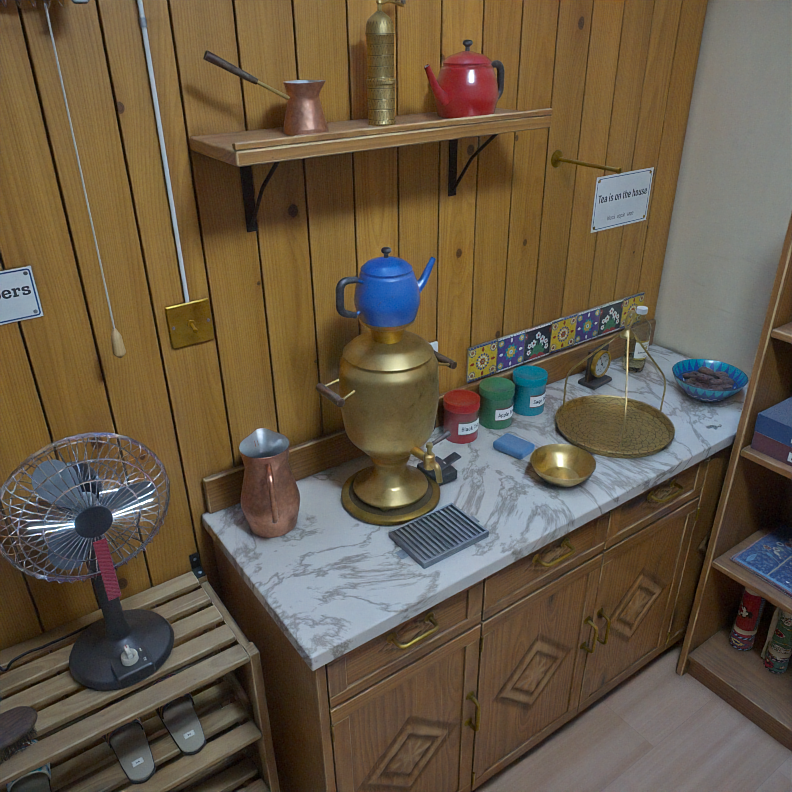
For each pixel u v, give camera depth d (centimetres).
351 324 162.1
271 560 143.8
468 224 170.8
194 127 125.4
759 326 204.1
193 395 145.7
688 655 217.3
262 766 160.3
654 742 202.3
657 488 177.7
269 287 146.3
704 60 195.1
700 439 182.5
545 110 144.7
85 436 115.9
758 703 201.6
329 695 132.2
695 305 219.2
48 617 145.9
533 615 165.9
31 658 142.0
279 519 146.7
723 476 197.7
